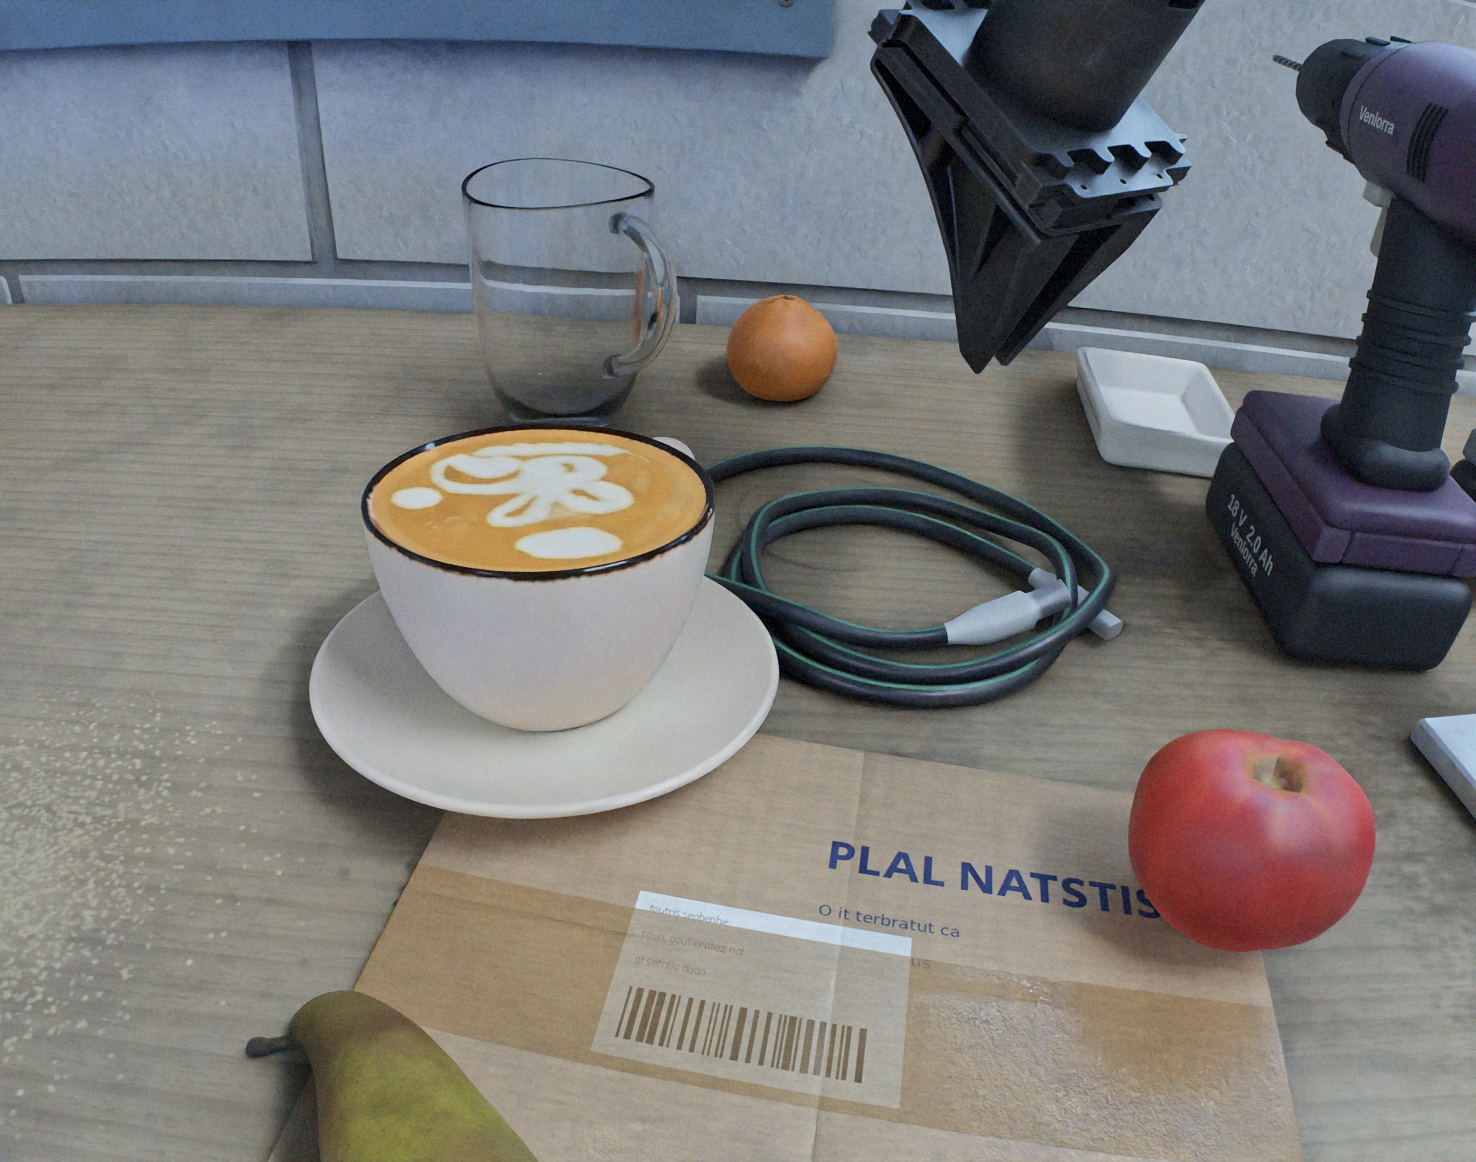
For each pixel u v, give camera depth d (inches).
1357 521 14.36
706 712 12.89
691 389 21.90
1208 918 9.93
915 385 22.88
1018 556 16.72
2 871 10.67
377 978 10.03
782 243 24.05
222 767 12.38
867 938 10.90
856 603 16.12
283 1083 9.19
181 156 22.57
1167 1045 9.99
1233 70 21.51
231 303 24.76
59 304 24.21
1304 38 21.02
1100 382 23.02
